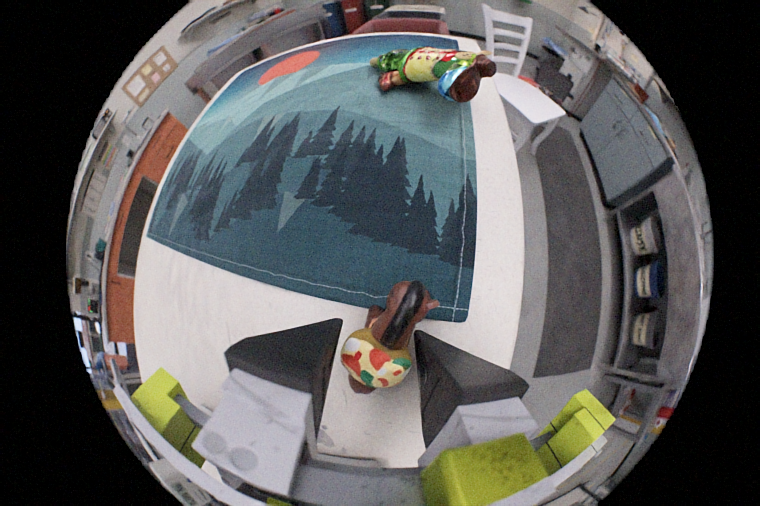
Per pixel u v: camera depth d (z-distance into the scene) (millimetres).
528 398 777
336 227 126
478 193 125
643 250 570
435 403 56
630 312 599
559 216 980
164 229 154
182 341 120
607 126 661
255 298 122
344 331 113
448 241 118
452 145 133
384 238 121
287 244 127
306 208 131
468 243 117
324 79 171
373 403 102
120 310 379
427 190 126
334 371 108
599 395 651
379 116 145
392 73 135
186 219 148
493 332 106
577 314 842
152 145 508
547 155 1080
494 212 121
